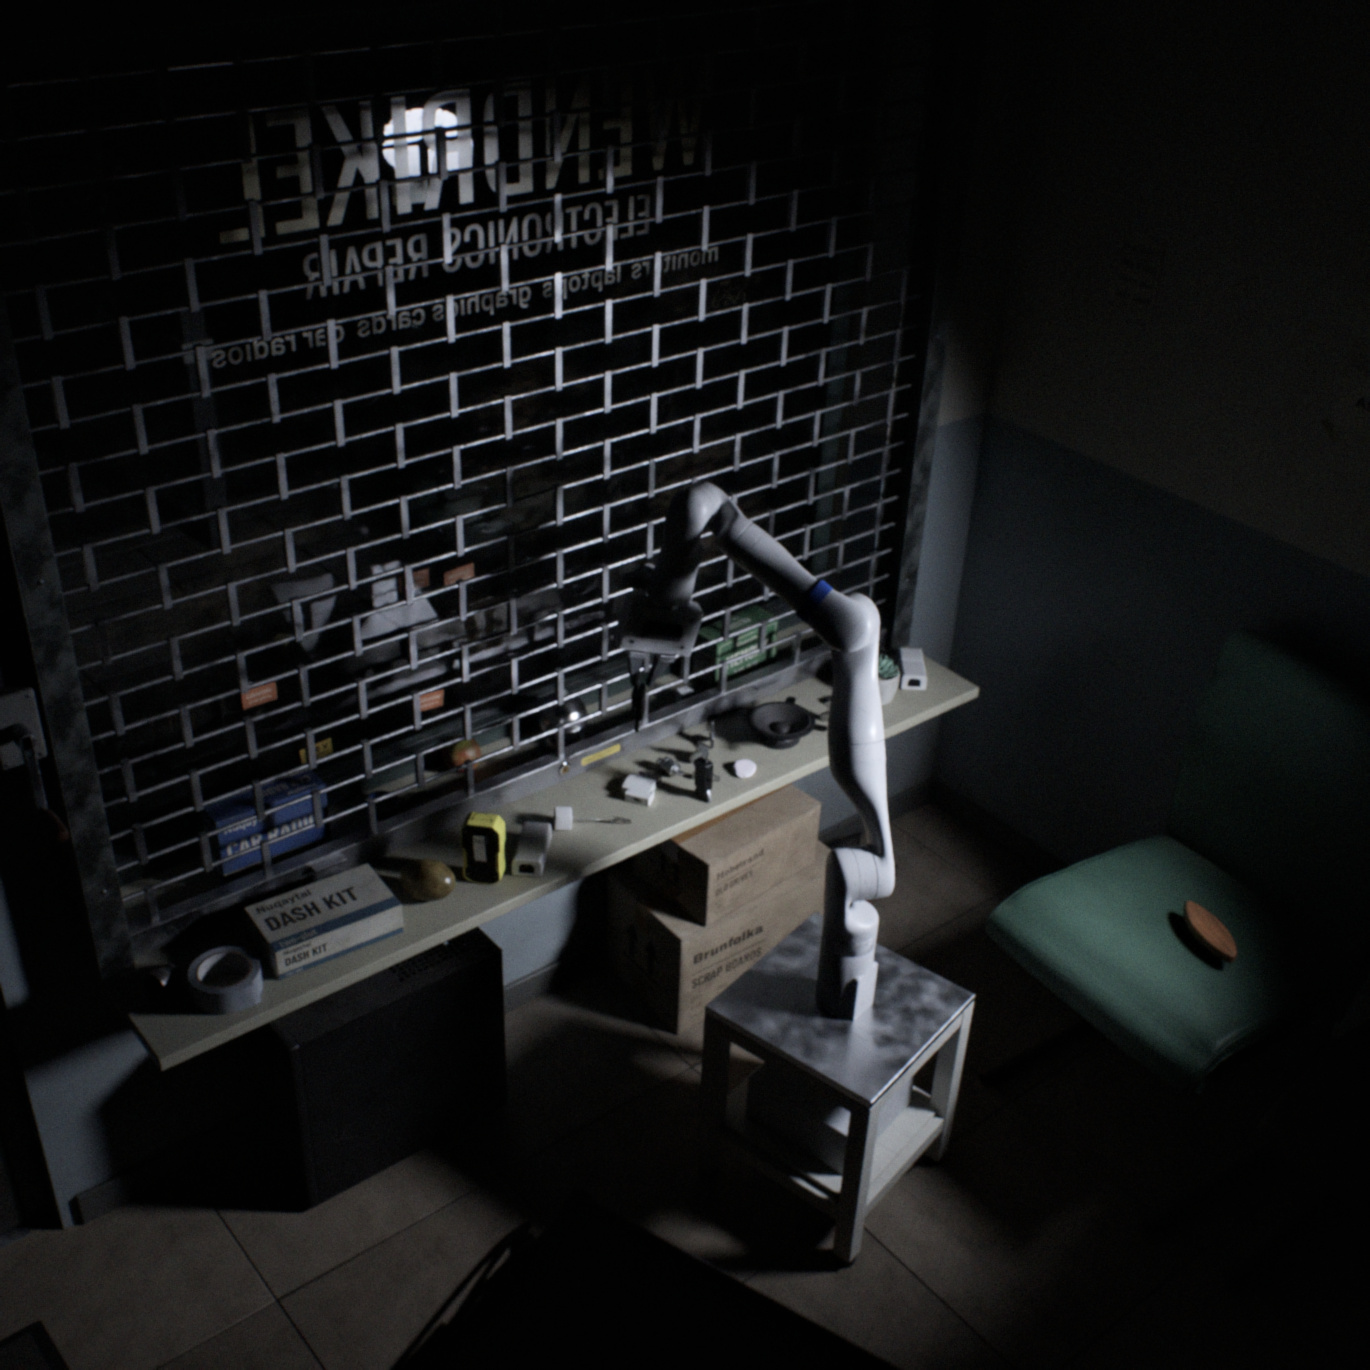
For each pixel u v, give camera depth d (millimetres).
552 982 3398
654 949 3280
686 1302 1551
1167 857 3121
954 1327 2751
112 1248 2821
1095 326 3193
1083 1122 3157
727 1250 2867
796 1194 2844
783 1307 1545
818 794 3734
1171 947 2869
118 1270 2784
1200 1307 2804
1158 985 2775
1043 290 3266
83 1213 2846
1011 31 3026
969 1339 2733
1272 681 2956
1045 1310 2787
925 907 3693
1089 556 3392
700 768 3007
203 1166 2981
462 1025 2934
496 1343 1505
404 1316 2728
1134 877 3054
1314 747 2897
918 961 3534
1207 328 2995
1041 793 3729
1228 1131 3151
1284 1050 3346
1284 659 2958
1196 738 3094
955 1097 2967
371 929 2651
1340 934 2908
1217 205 2899
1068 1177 3038
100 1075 2748
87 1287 2752
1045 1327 2758
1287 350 2881
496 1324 1522
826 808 3781
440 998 2863
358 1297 2756
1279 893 2998
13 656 2304
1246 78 2779
